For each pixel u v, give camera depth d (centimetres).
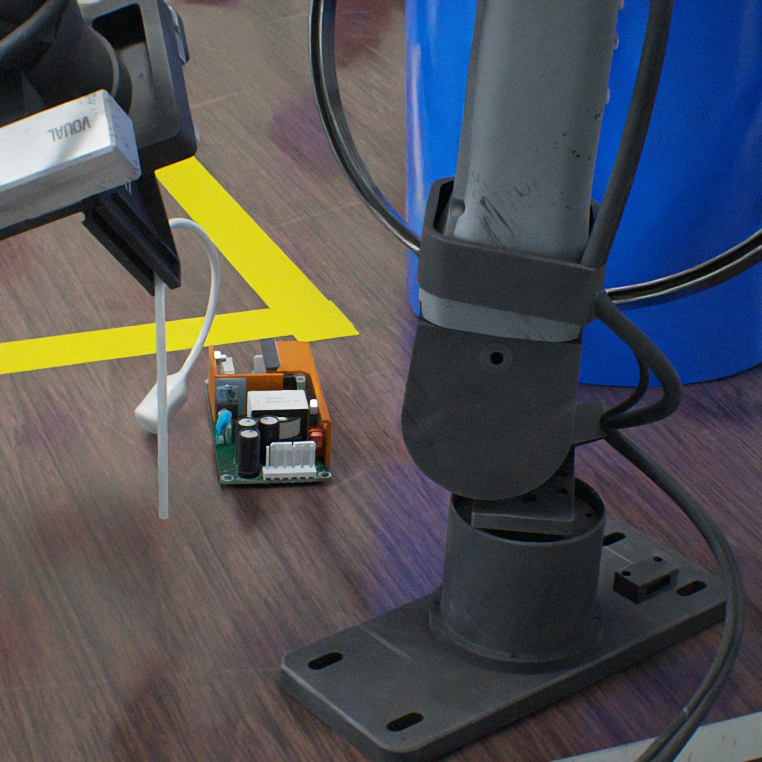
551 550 73.6
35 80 70.4
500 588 74.4
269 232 115.9
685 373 100.2
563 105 66.2
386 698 73.7
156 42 75.2
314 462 89.8
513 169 67.4
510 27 65.2
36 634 78.0
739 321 100.2
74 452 91.4
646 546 84.3
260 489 89.2
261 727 73.4
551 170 67.3
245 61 144.8
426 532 86.6
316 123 133.3
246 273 110.4
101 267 110.3
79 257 111.5
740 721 75.4
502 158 67.2
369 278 110.7
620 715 75.0
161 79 74.5
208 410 95.7
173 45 76.4
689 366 100.1
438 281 69.0
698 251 96.7
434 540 86.0
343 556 84.5
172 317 104.9
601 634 77.4
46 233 114.4
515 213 68.0
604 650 77.1
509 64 65.7
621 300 94.6
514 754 72.6
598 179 94.6
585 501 77.8
